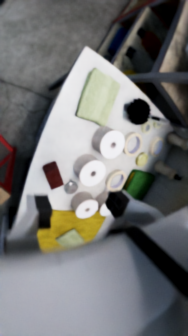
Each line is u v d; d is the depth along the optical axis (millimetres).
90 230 746
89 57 331
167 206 670
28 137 1183
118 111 466
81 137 458
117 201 102
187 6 208
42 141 408
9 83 889
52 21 706
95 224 734
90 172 459
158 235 57
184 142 559
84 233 737
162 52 357
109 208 112
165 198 694
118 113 470
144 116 439
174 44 326
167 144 688
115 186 635
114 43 850
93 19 799
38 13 611
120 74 396
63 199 554
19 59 807
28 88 972
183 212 83
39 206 72
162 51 357
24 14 571
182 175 635
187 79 274
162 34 620
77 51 953
